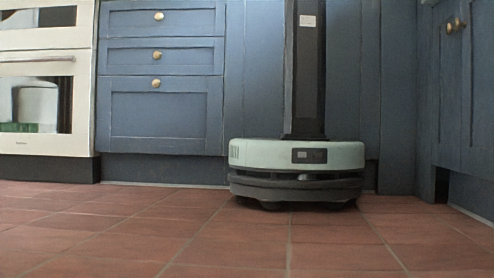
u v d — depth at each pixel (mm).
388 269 842
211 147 1886
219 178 1951
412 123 1820
